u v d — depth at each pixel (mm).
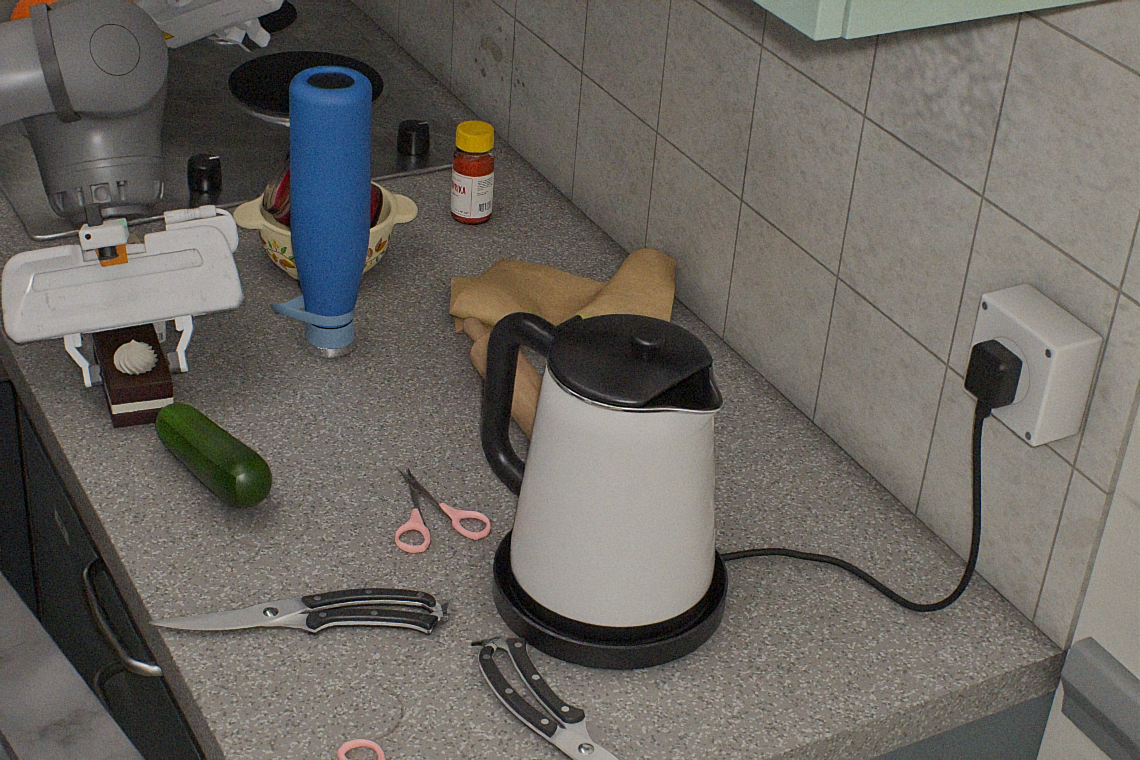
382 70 2242
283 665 1359
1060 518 1402
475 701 1342
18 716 1437
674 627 1390
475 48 2131
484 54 2114
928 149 1450
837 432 1643
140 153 1570
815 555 1497
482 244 1910
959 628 1447
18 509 2011
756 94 1645
